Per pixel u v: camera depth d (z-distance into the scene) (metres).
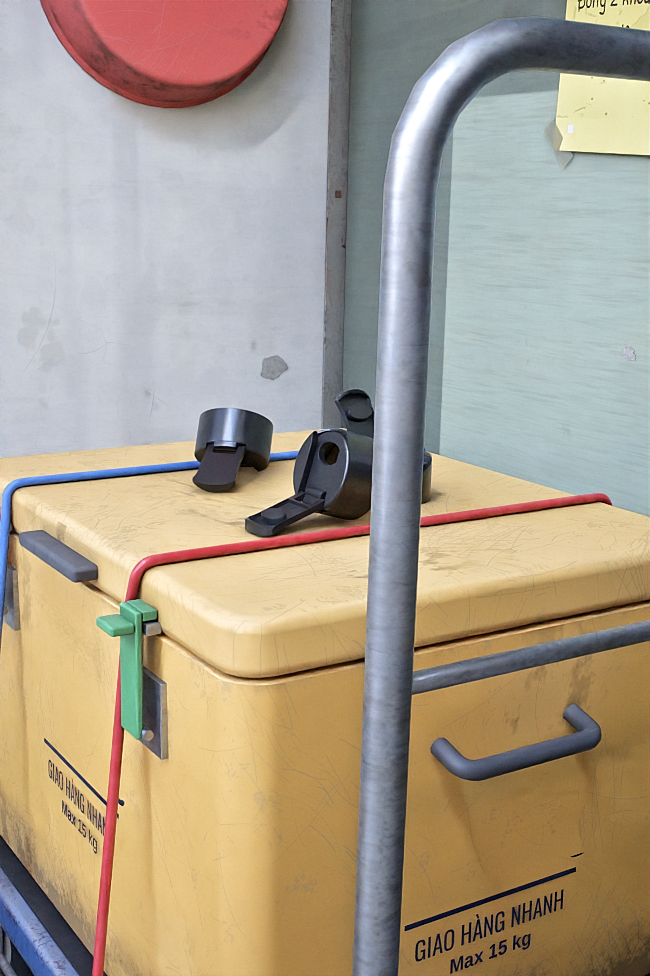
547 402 1.261
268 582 0.836
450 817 0.882
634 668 0.952
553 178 1.222
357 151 1.497
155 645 0.860
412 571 0.628
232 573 0.854
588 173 1.182
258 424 1.132
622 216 1.152
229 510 1.025
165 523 0.980
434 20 1.352
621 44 0.627
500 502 1.074
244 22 1.357
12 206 1.314
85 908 1.049
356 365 1.544
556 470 1.260
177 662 0.832
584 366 1.212
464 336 1.362
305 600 0.801
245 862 0.804
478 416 1.355
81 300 1.374
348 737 0.817
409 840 0.865
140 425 1.441
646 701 0.967
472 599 0.847
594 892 0.983
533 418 1.281
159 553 0.898
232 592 0.813
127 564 0.887
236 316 1.479
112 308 1.395
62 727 1.045
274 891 0.812
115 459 1.212
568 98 1.191
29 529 1.052
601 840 0.974
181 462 1.167
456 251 1.359
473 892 0.911
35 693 1.096
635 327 1.152
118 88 1.346
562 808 0.942
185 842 0.856
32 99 1.303
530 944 0.956
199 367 1.466
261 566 0.872
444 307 1.386
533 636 0.887
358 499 0.968
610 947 1.009
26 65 1.293
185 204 1.417
